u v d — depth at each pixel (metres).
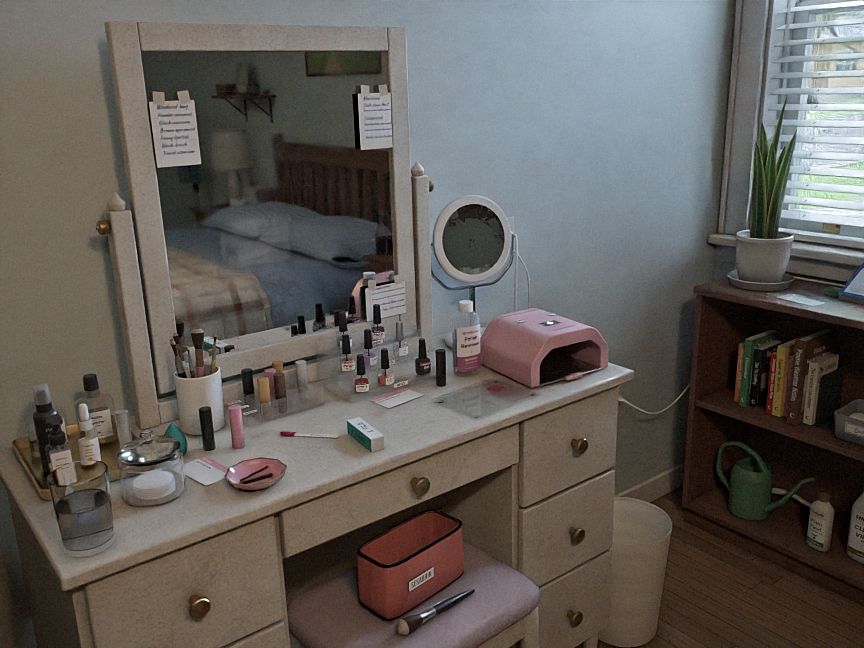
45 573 1.194
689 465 2.408
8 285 1.318
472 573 1.498
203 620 1.146
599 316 2.263
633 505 2.044
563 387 1.546
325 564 1.849
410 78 1.707
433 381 1.597
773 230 2.171
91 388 1.321
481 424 1.392
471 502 1.637
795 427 2.147
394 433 1.367
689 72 2.274
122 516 1.129
